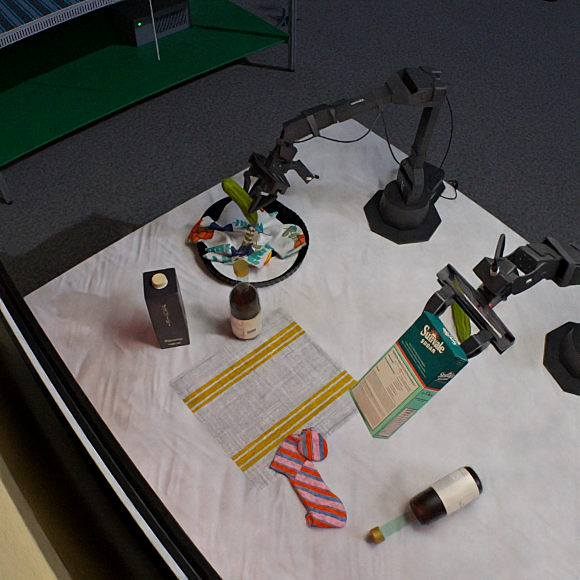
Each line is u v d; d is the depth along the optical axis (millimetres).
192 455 1173
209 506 1107
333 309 1392
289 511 1101
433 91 1200
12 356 1700
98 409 1234
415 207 1483
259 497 1119
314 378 1280
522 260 822
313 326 1364
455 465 1151
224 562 1040
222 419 1221
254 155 1344
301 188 1645
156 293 1175
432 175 1601
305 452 1150
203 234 1480
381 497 1115
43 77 3077
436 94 1203
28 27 2179
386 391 813
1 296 553
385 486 1129
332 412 1230
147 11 3160
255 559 1044
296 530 1078
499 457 1158
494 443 1178
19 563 364
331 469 1153
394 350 824
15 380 1297
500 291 745
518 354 1309
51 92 2974
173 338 1299
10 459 601
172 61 3119
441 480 1069
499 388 1257
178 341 1313
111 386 1269
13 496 493
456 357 745
